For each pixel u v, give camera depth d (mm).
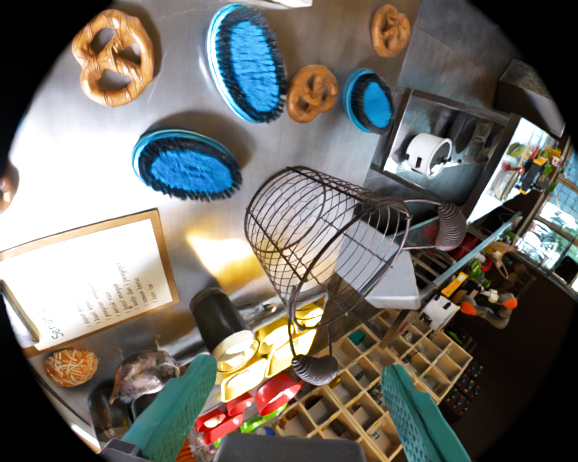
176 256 337
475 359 4343
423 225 2743
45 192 205
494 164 1117
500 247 2831
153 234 295
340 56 312
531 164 1814
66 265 249
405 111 1437
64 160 203
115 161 232
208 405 617
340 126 382
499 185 1300
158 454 79
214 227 348
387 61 361
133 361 331
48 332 271
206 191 274
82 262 259
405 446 98
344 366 3593
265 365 630
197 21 205
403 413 105
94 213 245
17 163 176
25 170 185
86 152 212
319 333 3280
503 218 4074
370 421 3273
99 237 257
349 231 1650
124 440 78
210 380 135
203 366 131
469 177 3511
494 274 4374
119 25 163
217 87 240
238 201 348
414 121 1548
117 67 180
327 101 331
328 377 287
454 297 2034
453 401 3316
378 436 3002
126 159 237
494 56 2115
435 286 1859
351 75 321
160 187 239
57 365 287
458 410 3210
